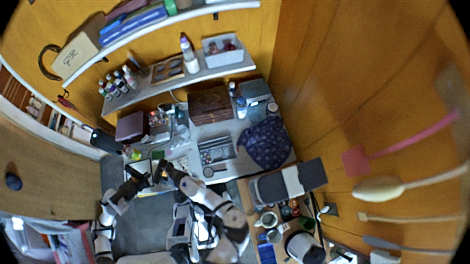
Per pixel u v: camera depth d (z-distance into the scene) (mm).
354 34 244
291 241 596
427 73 83
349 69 319
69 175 991
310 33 424
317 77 491
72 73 308
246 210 720
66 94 512
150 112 1003
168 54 650
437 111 78
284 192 479
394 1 76
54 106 496
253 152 883
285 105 883
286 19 527
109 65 546
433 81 70
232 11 518
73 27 246
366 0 145
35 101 595
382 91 227
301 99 669
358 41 243
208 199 536
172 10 310
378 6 125
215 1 337
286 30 571
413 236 98
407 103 159
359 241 325
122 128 865
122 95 610
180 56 643
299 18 439
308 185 478
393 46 146
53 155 789
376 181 243
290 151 867
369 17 169
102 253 313
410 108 153
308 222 644
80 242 802
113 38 303
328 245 626
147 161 895
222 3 332
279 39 673
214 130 955
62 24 187
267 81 1082
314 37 413
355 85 317
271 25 622
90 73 516
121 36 312
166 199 1490
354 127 364
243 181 777
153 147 936
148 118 996
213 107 833
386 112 229
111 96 597
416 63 103
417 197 126
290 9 461
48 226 403
